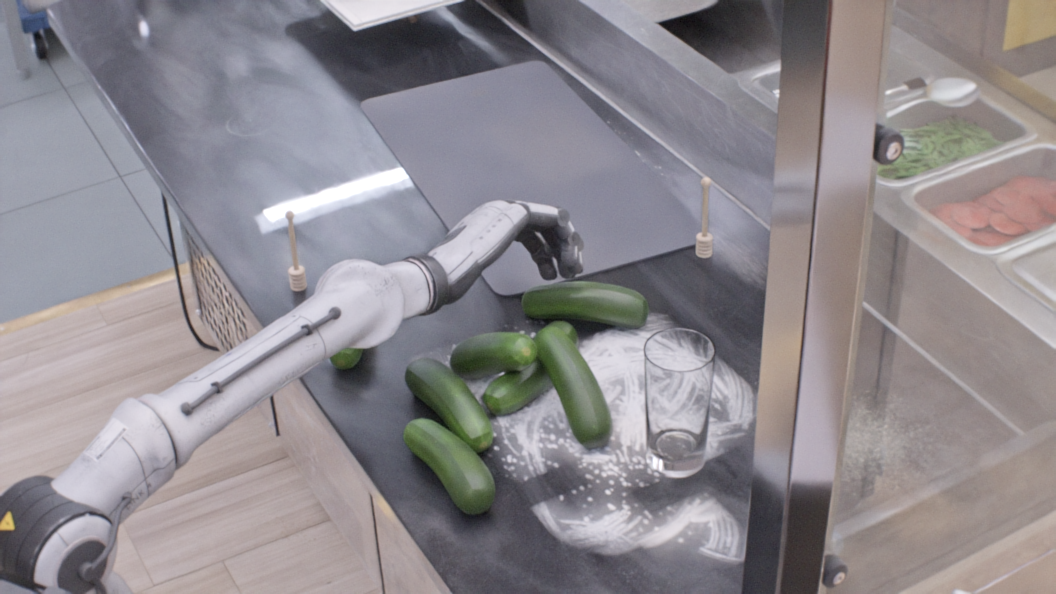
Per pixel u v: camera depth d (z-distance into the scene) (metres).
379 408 1.726
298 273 1.897
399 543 2.295
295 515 2.844
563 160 2.127
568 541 1.549
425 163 2.135
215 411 1.439
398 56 2.405
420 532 1.567
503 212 1.693
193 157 2.184
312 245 1.991
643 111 2.186
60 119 4.098
